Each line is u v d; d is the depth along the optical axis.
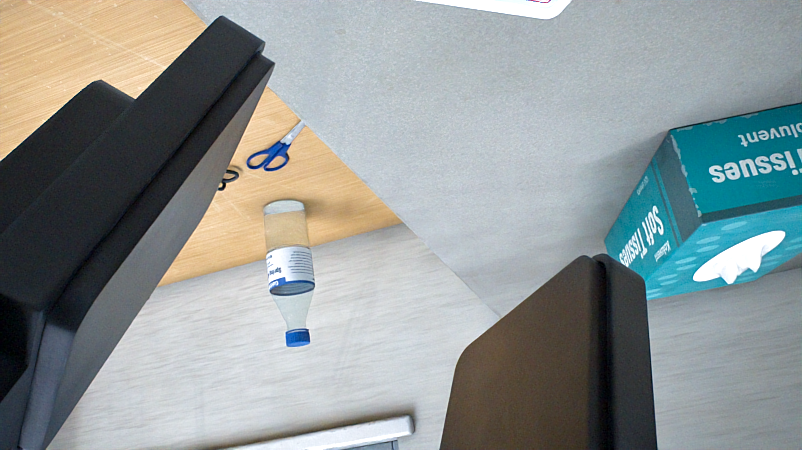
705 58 0.315
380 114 0.315
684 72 0.324
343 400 1.039
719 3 0.273
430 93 0.304
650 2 0.265
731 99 0.362
